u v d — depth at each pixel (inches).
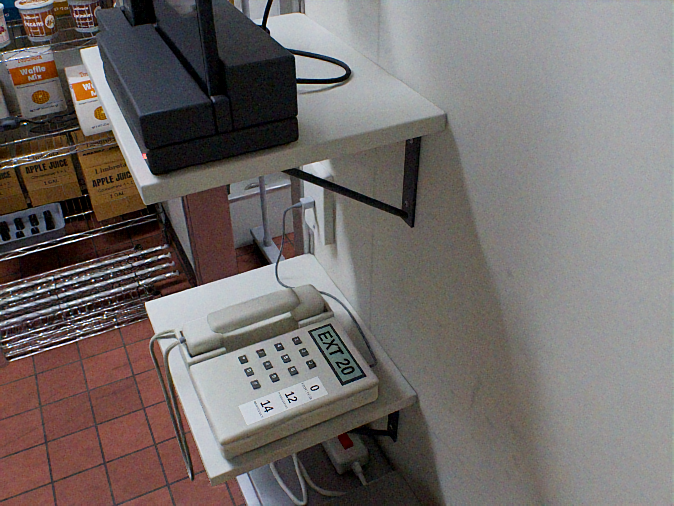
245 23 20.63
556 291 19.31
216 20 20.92
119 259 94.91
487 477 26.88
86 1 82.85
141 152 19.20
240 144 19.15
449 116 21.95
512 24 17.75
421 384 30.49
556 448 21.59
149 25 23.34
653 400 16.79
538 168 18.49
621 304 16.94
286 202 104.13
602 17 14.84
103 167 94.85
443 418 29.28
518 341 21.94
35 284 90.75
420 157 24.56
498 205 20.81
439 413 29.53
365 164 29.31
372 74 24.63
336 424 29.73
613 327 17.46
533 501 23.94
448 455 29.91
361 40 26.24
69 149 102.43
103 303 94.64
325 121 21.46
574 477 21.08
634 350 16.95
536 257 19.75
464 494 29.48
